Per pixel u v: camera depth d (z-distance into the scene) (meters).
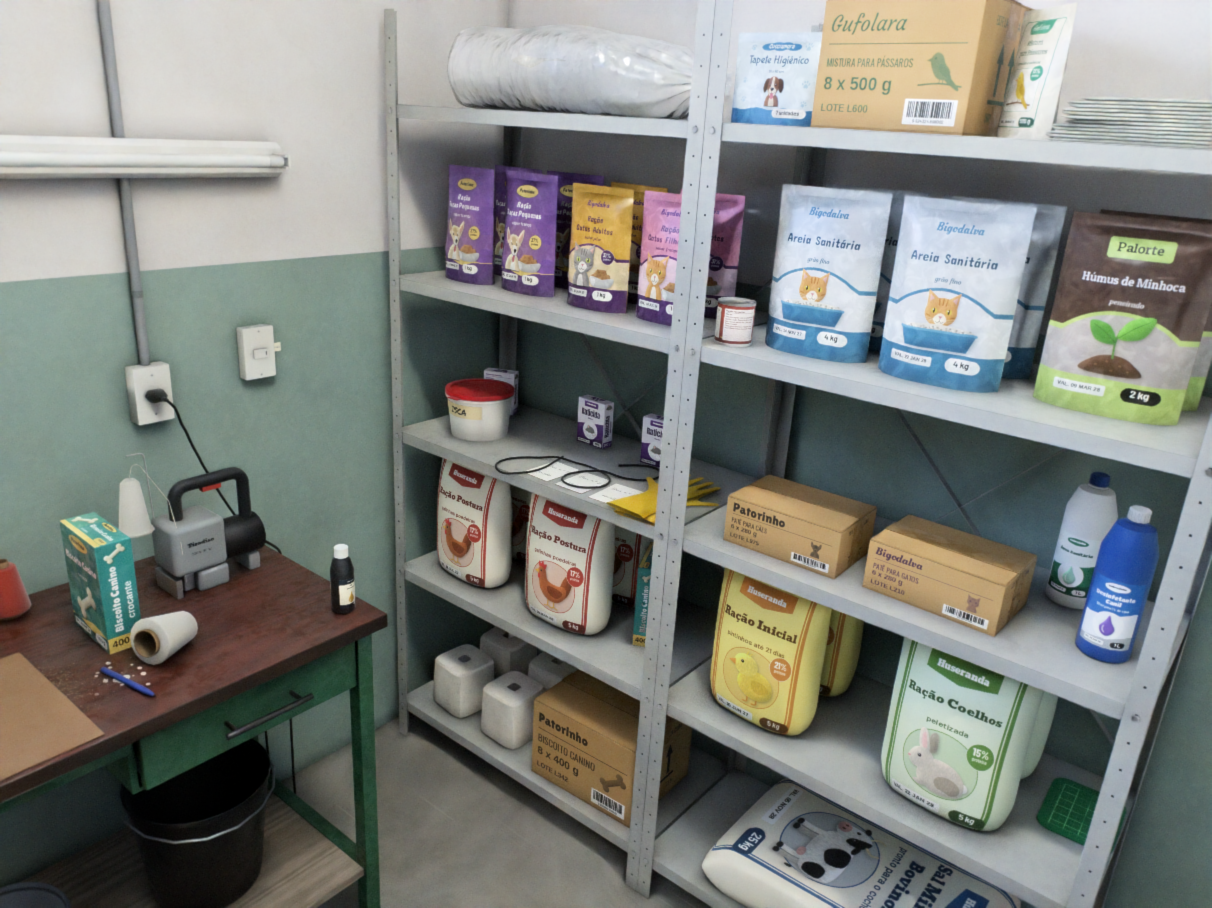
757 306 2.153
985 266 1.479
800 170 1.970
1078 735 1.904
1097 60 1.614
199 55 1.841
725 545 1.847
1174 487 1.688
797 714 1.874
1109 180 1.644
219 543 1.848
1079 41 1.624
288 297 2.135
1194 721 1.757
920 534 1.705
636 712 2.307
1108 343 1.410
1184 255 1.343
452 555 2.452
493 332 2.687
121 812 2.140
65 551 1.656
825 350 1.681
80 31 1.668
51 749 1.378
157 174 1.798
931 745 1.675
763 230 2.099
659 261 1.879
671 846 2.189
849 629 1.980
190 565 1.810
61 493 1.850
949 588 1.598
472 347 2.636
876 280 1.631
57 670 1.571
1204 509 1.267
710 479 2.190
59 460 1.830
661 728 2.030
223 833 1.775
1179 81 1.546
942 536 1.705
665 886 2.227
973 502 1.933
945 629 1.579
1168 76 1.554
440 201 2.411
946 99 1.433
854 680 2.132
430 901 2.144
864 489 2.085
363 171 2.206
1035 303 1.591
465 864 2.256
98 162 1.661
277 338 2.140
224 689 1.558
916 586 1.639
